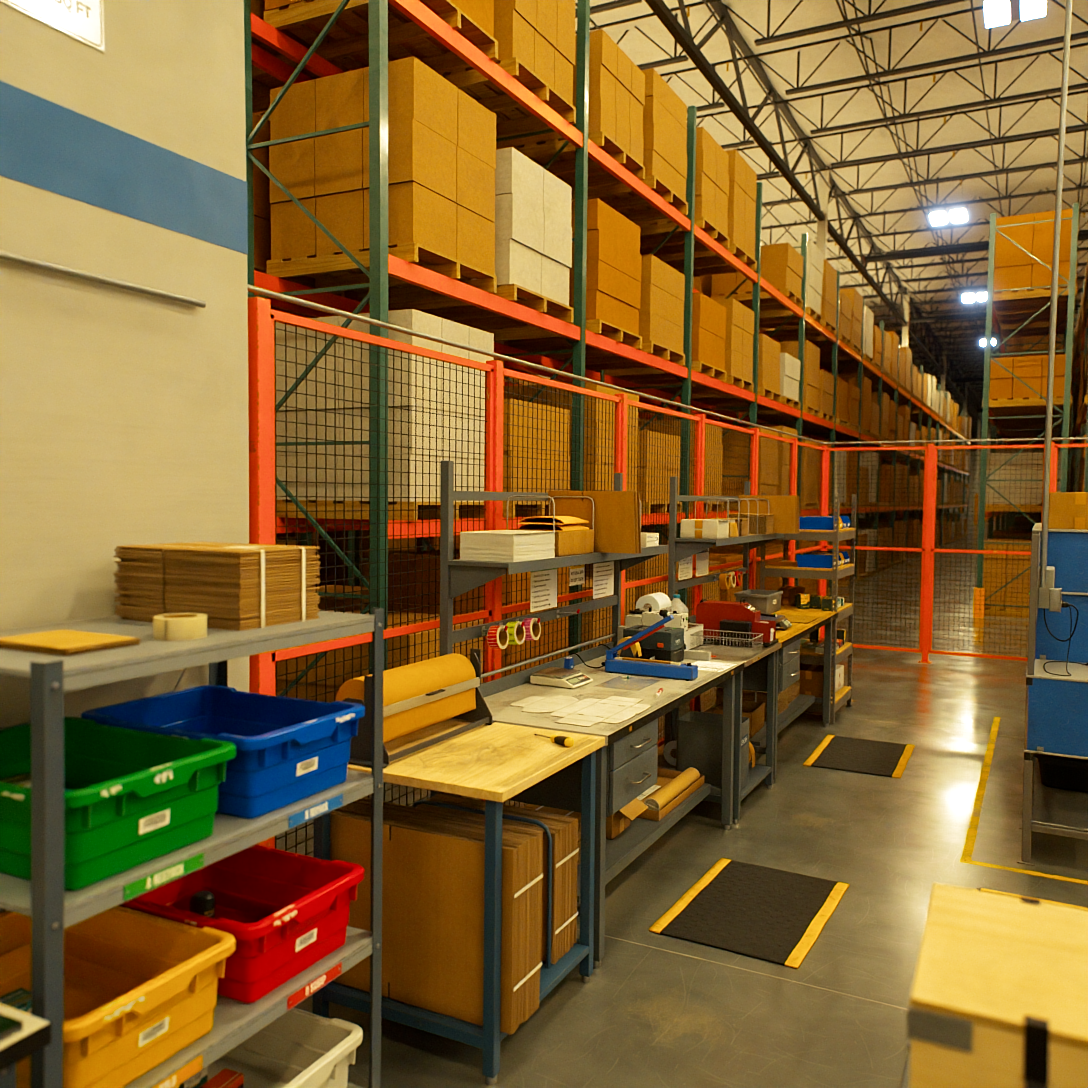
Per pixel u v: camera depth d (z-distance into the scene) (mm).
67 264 2478
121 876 1953
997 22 13518
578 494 4554
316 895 2440
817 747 6933
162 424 2751
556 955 3419
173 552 2403
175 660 2014
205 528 2902
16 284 2360
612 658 4893
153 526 2734
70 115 2476
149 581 2444
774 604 7526
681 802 4901
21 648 2002
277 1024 2761
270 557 2390
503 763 3184
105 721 2439
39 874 1773
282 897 2728
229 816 2313
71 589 2512
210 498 2916
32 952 1788
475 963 3010
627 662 4800
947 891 1673
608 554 4621
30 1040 1599
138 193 2660
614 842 4327
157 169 2714
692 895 4329
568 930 3496
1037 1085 1251
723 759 5195
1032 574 4758
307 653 3344
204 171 2862
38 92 2401
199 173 2846
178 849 2098
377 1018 2676
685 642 5494
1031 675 4774
